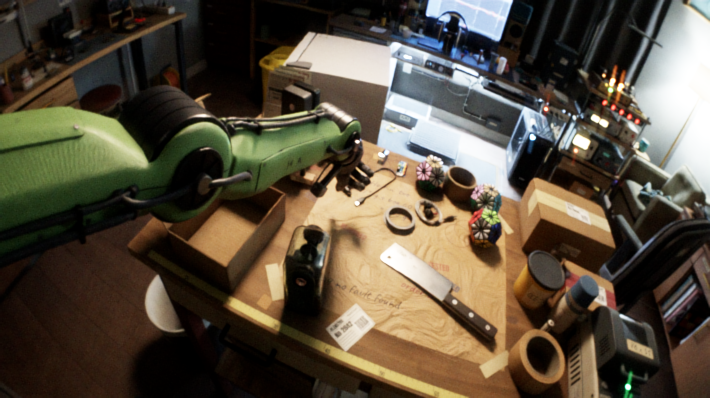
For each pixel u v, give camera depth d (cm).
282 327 54.3
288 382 92.2
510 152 269.9
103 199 17.6
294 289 51.8
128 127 21.8
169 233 54.2
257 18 279.3
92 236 147.1
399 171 90.2
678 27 182.7
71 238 15.6
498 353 58.1
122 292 132.3
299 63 127.8
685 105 213.0
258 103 268.7
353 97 133.4
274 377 94.4
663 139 238.5
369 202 79.8
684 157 223.7
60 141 14.4
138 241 58.4
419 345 57.0
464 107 293.9
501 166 273.6
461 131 301.2
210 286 56.2
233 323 60.0
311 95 71.8
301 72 88.2
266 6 285.1
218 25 269.5
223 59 289.8
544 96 206.0
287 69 88.6
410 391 50.8
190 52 271.7
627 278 92.1
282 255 64.5
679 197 194.5
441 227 78.8
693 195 180.4
